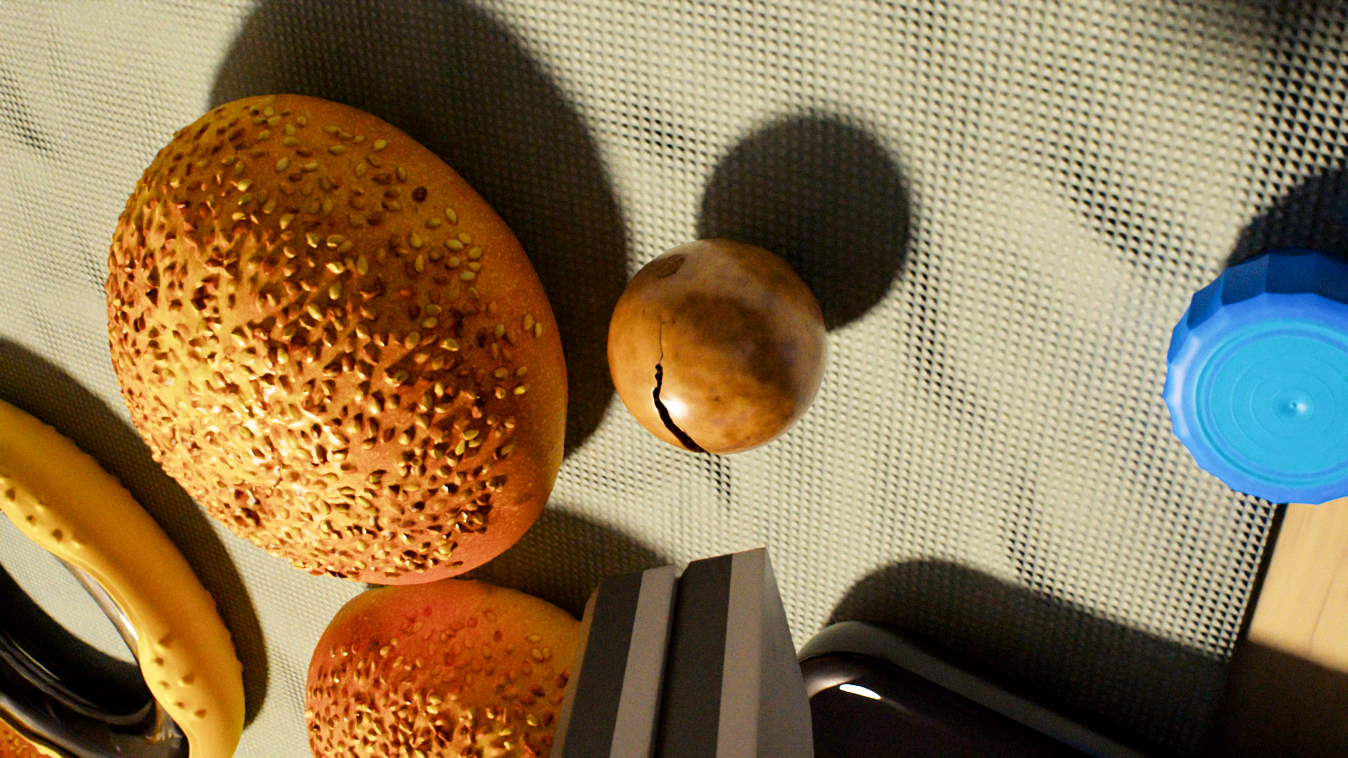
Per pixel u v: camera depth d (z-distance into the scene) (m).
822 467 0.212
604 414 0.226
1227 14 0.150
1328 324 0.150
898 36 0.170
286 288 0.193
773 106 0.183
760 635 0.130
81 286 0.269
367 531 0.210
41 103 0.245
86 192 0.253
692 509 0.228
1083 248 0.173
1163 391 0.164
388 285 0.194
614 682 0.129
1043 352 0.184
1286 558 0.187
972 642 0.217
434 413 0.199
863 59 0.174
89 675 0.360
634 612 0.139
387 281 0.194
